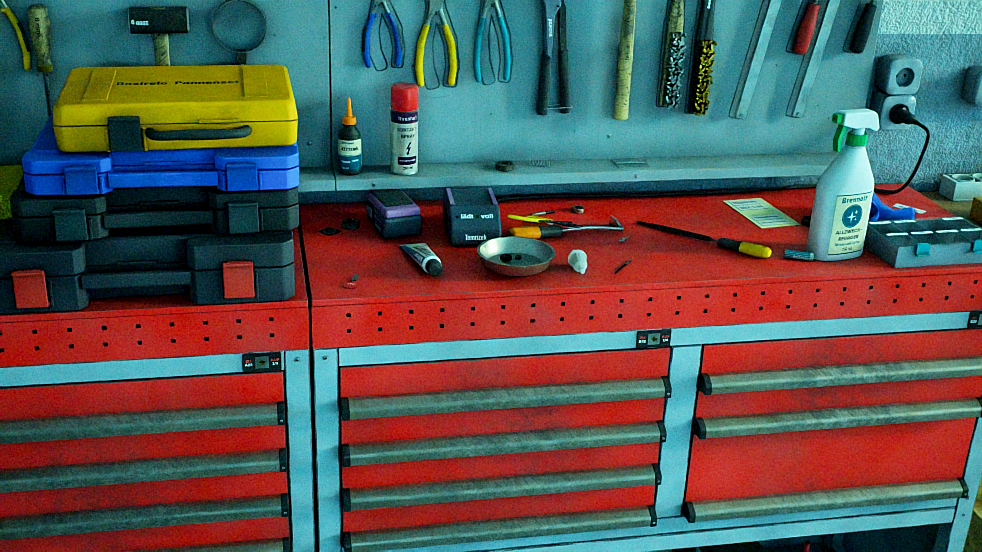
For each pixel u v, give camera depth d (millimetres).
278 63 2073
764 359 2023
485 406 1919
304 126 2128
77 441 1830
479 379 1927
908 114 2289
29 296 1709
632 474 2042
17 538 1848
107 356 1782
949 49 2356
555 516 2059
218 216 1766
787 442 2105
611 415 2007
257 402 1864
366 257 1977
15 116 2021
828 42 2263
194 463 1865
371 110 2140
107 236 1759
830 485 2166
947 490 2194
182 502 1909
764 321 1991
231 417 1838
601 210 2230
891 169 2442
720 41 2219
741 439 2082
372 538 1990
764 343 2009
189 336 1796
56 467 1834
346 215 2158
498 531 2028
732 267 1992
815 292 1988
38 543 1889
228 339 1810
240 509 1910
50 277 1718
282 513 1924
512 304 1883
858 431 2127
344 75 2104
